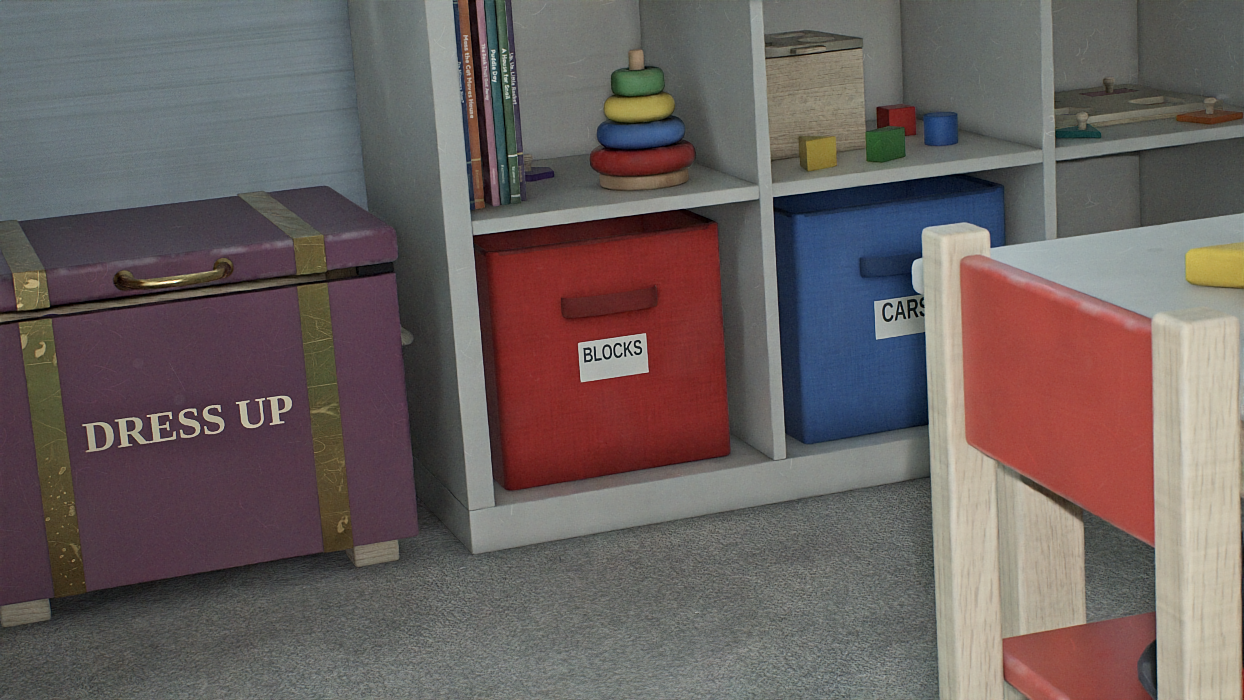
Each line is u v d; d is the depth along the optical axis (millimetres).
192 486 2400
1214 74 2909
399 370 2448
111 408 2356
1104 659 1315
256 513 2428
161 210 2612
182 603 2425
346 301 2414
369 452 2455
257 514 2429
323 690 2156
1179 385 1035
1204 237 1405
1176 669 1073
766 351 2586
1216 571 1057
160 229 2489
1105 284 1297
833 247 2624
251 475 2418
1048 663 1315
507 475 2559
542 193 2582
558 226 2782
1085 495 1155
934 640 2175
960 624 1314
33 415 2331
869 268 2632
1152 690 1233
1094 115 2776
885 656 2144
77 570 2377
